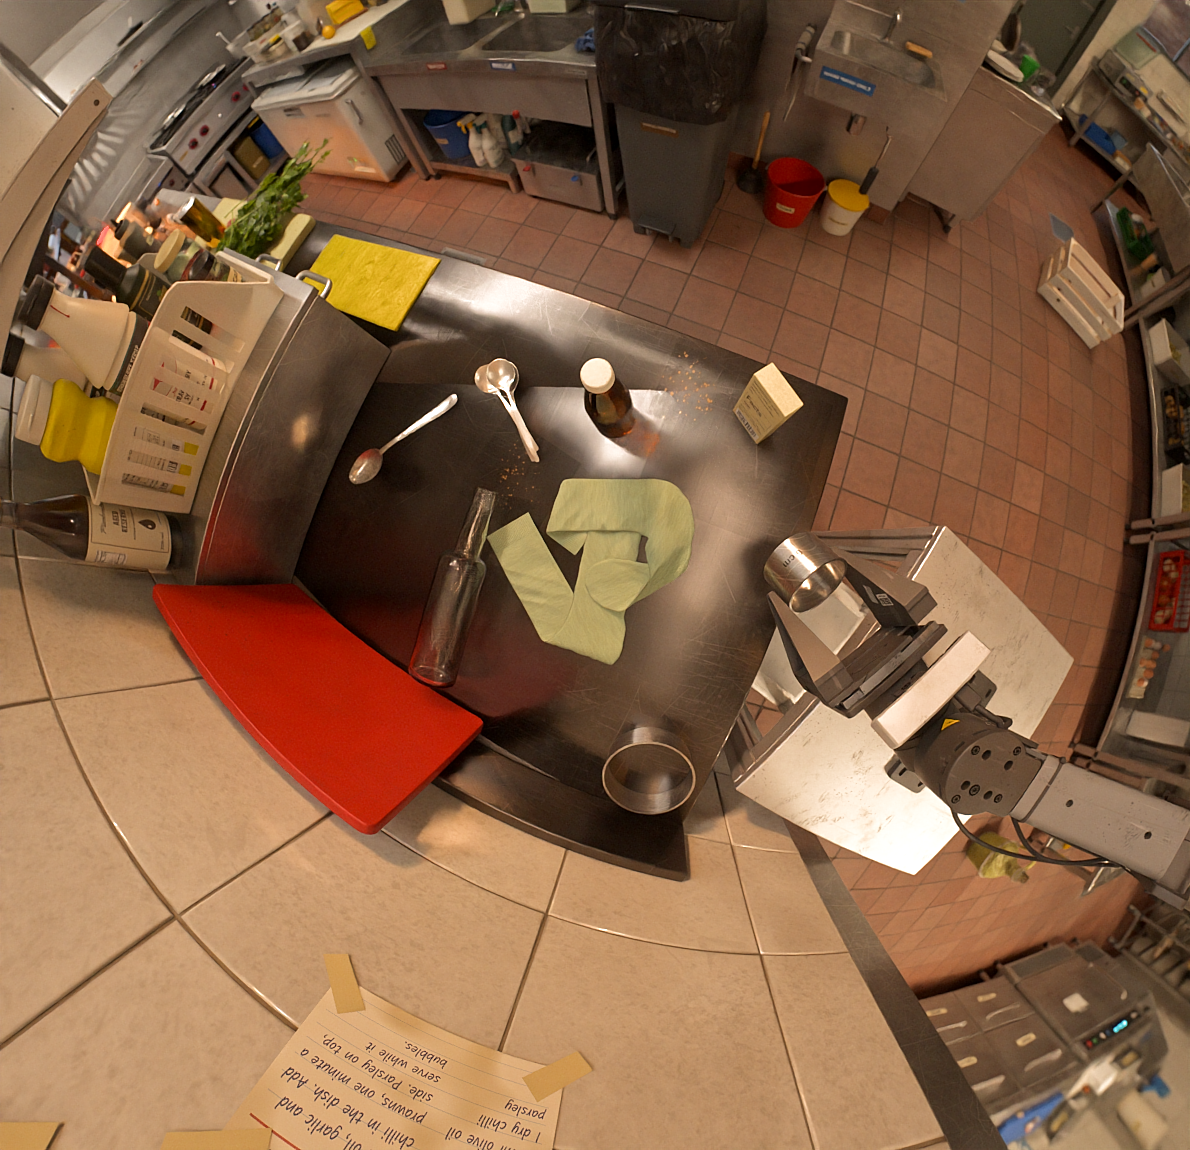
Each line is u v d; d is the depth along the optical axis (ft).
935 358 5.114
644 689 1.349
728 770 1.813
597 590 1.445
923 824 1.093
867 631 1.481
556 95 3.744
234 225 1.827
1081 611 3.970
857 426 4.813
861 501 4.531
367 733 0.835
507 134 5.093
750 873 0.938
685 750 1.223
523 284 1.845
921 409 4.887
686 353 1.749
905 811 1.132
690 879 0.865
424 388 1.685
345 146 4.941
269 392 1.117
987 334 5.271
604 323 1.786
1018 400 4.963
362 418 1.637
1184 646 2.690
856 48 3.229
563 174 5.038
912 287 5.455
